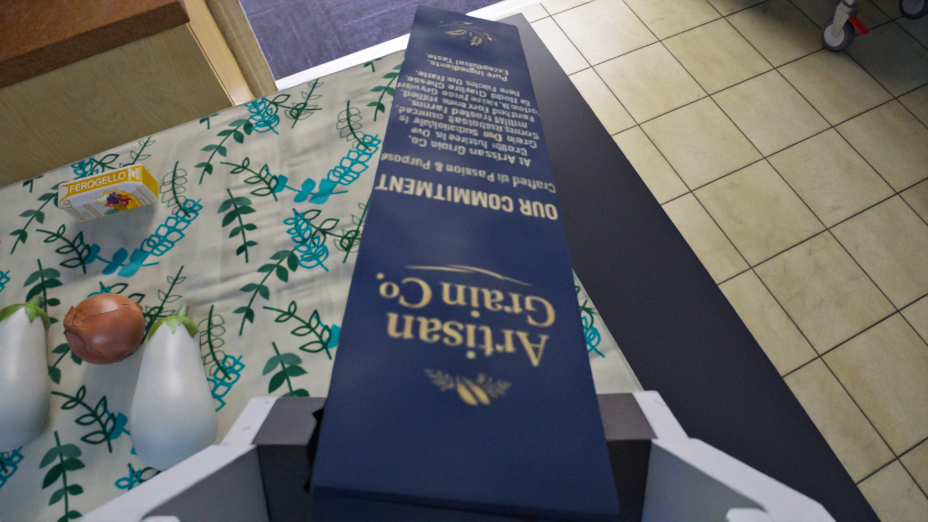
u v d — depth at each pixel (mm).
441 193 123
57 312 601
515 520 73
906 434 1348
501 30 219
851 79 1877
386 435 75
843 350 1449
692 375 556
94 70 853
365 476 70
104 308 529
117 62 859
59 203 613
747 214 1642
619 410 94
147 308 601
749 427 532
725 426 533
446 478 72
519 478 75
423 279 101
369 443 74
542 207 128
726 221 1633
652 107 1834
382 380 82
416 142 138
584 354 95
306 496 90
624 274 608
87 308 528
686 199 1670
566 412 85
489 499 72
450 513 72
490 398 84
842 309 1500
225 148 697
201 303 602
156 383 492
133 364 572
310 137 702
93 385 563
